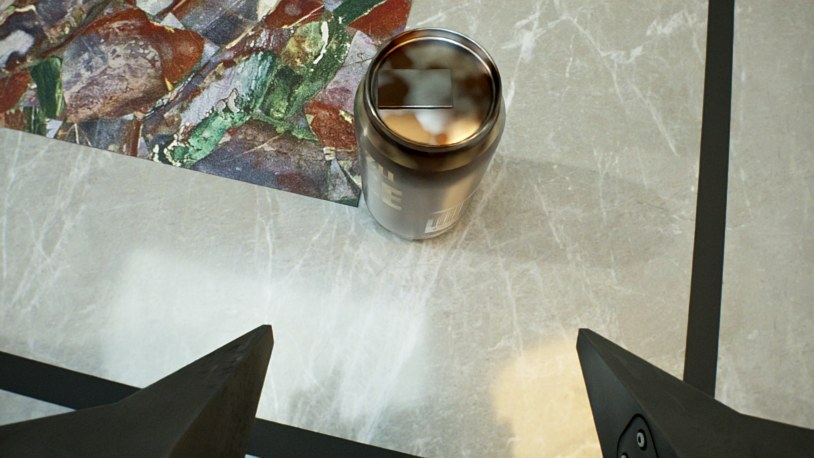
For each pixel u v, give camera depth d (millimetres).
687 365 248
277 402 237
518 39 295
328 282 253
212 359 113
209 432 95
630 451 97
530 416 239
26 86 275
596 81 290
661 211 269
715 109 287
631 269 260
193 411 92
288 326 246
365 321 248
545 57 293
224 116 274
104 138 268
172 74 280
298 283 252
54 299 245
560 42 296
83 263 251
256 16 292
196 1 293
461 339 248
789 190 276
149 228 257
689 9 306
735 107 289
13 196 259
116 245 254
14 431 84
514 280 257
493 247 261
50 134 267
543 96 286
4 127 269
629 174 275
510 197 268
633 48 297
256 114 275
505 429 237
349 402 238
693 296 257
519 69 290
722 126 284
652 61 295
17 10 288
